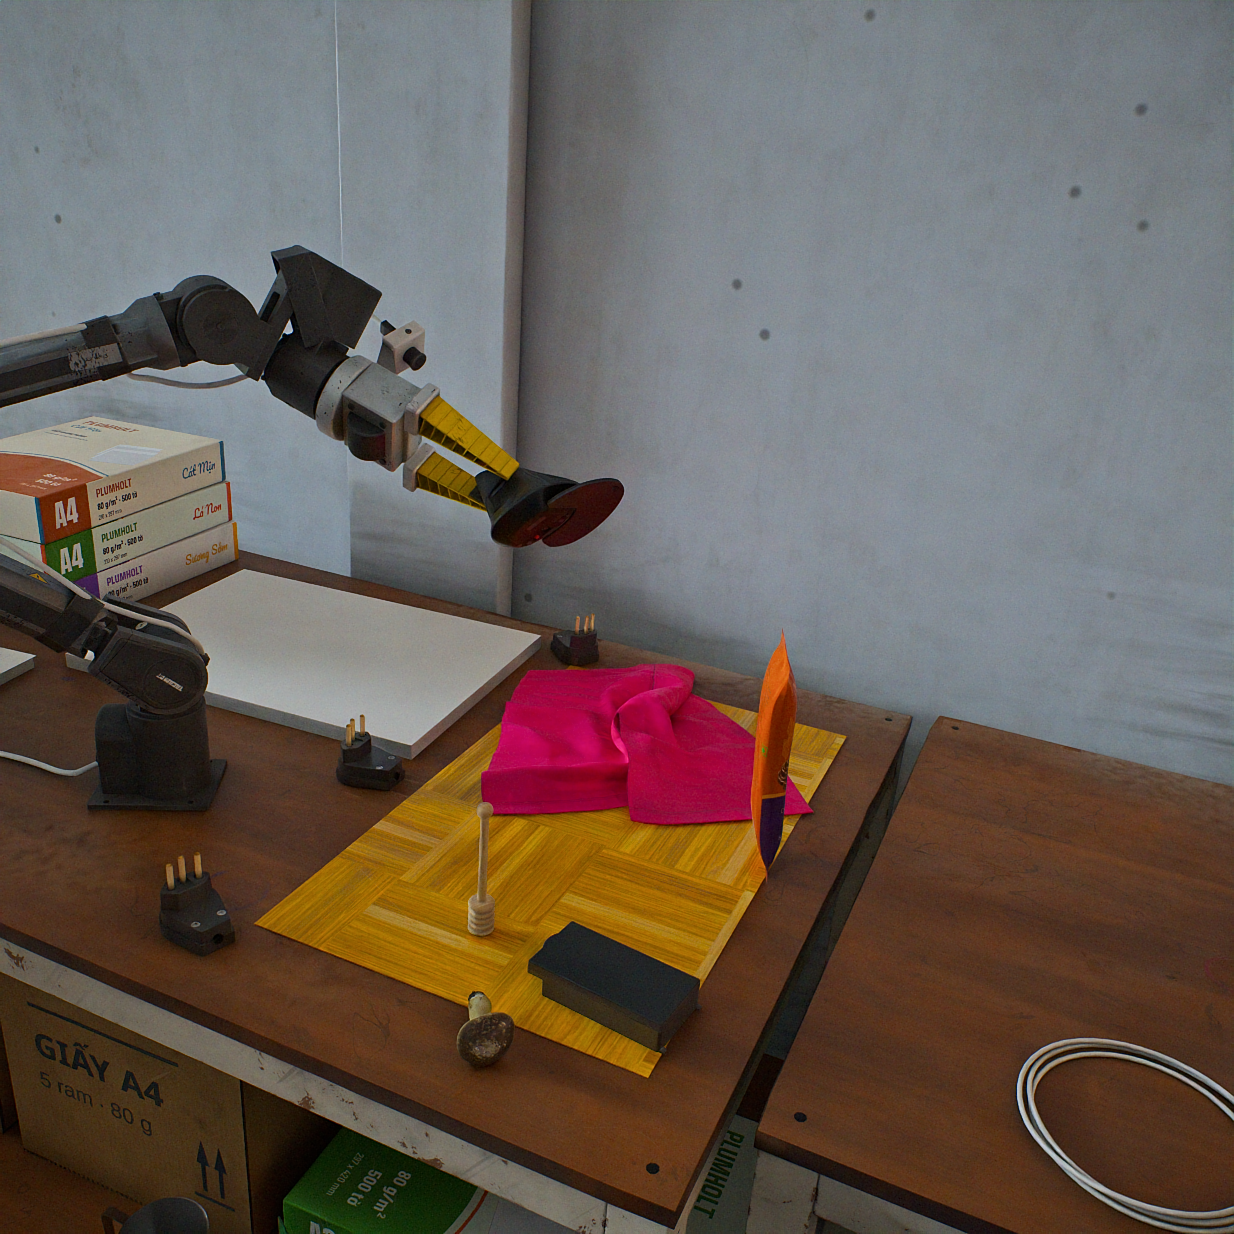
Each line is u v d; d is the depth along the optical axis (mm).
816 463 1283
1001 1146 722
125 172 1539
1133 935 928
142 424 1680
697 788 1084
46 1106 1239
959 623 1277
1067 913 949
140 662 932
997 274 1142
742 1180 1183
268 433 1589
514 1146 697
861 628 1327
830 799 1089
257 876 921
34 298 1684
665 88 1213
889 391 1223
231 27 1400
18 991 1183
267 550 1663
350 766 1045
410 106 1296
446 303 1361
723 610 1392
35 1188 1244
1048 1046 796
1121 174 1070
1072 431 1162
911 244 1165
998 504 1216
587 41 1230
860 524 1285
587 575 1455
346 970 828
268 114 1420
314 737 1129
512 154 1270
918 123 1125
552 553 1465
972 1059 789
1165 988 871
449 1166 736
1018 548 1223
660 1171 686
